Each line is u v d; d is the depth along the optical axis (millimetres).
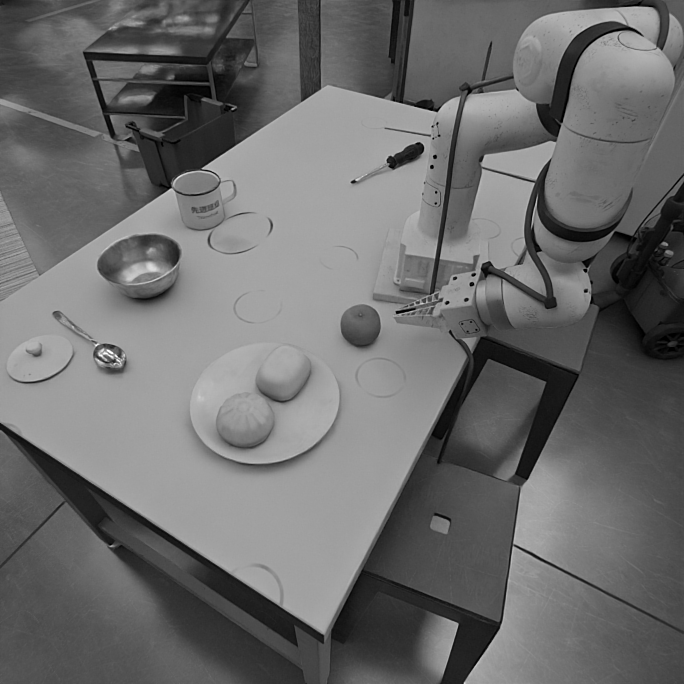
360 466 624
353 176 1090
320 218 981
